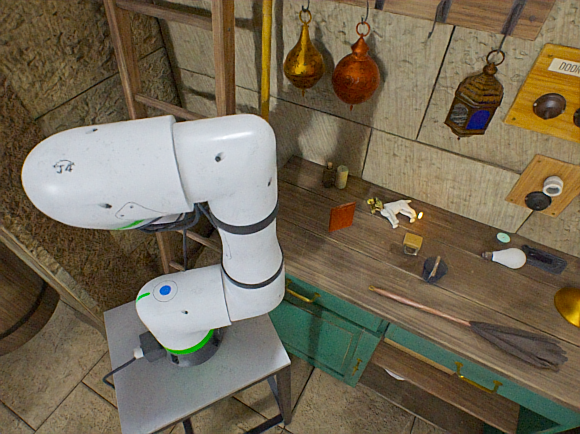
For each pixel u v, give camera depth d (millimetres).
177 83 1422
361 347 1188
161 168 392
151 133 397
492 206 1087
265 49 980
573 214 979
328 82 1076
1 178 994
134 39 1198
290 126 1282
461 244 1093
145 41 1240
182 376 845
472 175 1049
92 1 1030
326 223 1146
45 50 970
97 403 1557
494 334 862
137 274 1686
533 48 767
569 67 750
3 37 876
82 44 1053
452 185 1107
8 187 1020
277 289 713
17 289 1621
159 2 1183
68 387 1599
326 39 986
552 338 903
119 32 1035
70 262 1315
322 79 1079
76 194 382
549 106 796
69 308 1849
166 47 1317
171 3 1159
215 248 1441
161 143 393
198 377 844
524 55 785
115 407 1551
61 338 1744
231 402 1561
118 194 392
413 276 1020
